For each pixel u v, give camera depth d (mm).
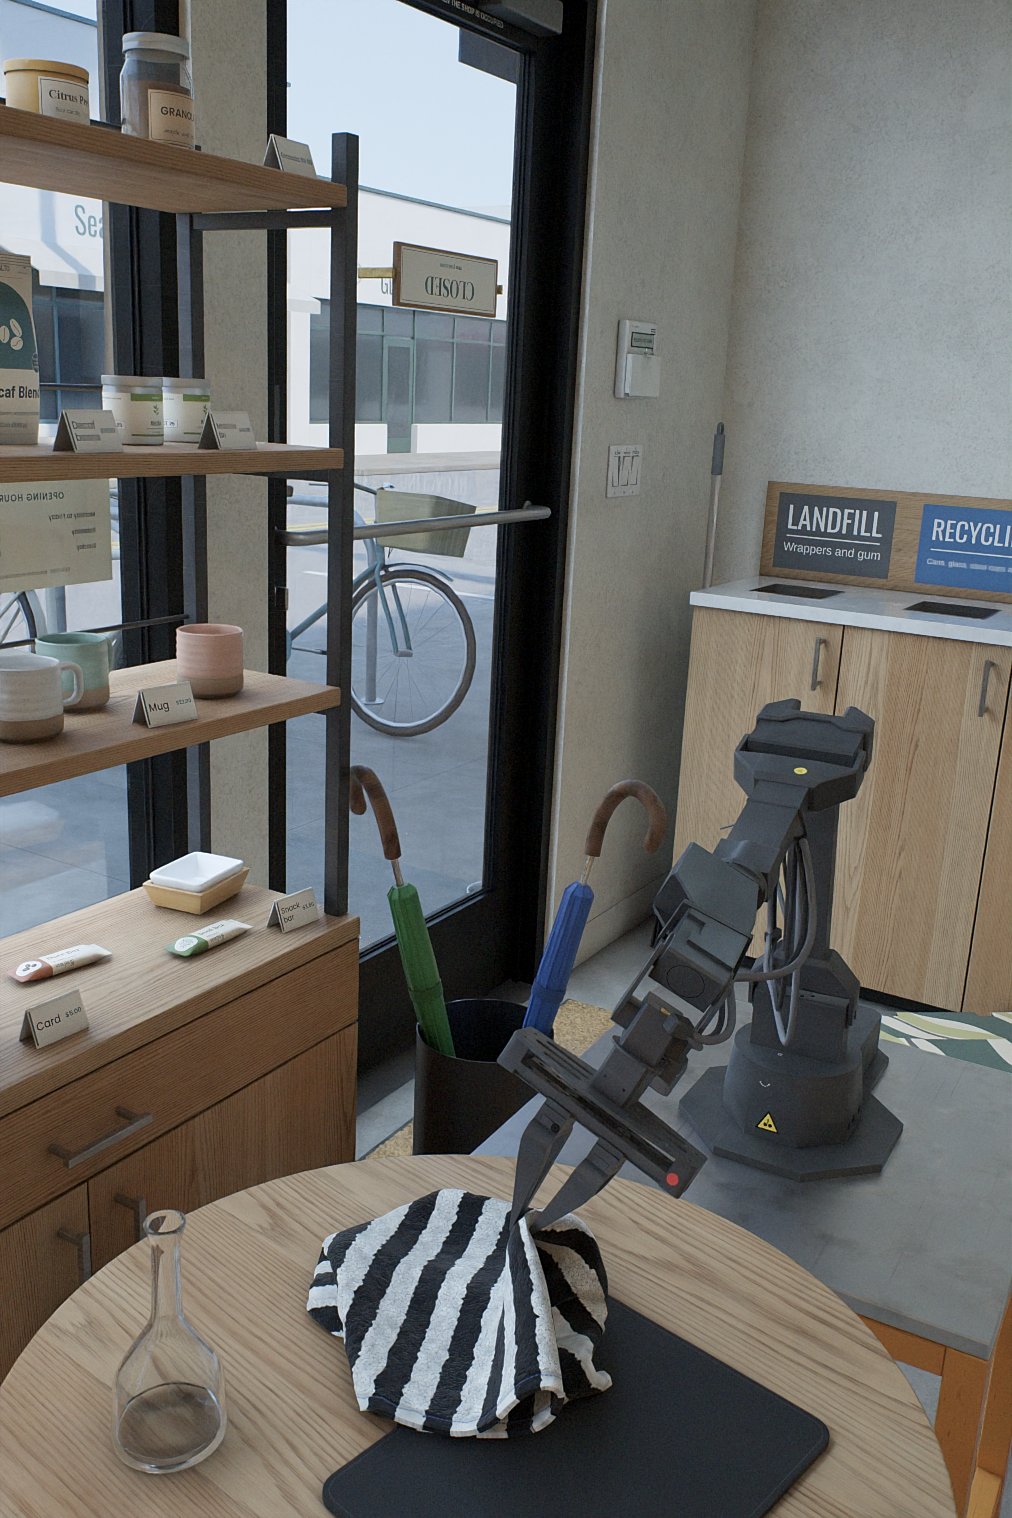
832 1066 1291
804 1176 1244
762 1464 824
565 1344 892
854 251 3236
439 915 2922
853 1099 1295
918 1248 1155
